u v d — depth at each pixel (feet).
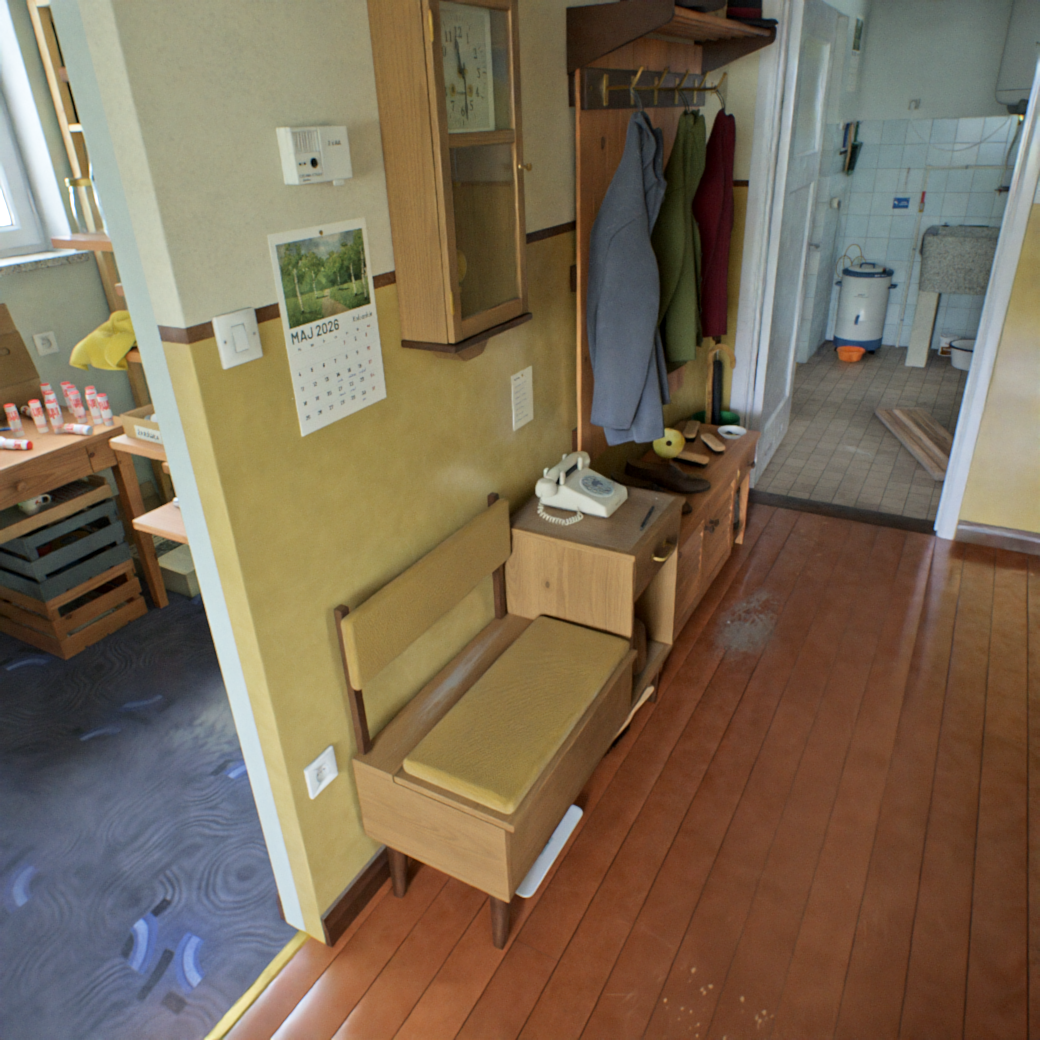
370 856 6.161
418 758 5.370
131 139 3.463
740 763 7.310
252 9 3.796
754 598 9.761
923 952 5.621
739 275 10.873
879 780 7.060
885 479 12.690
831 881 6.163
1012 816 6.652
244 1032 5.306
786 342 13.073
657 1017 5.289
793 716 7.846
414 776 5.403
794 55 9.874
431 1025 5.299
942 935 5.729
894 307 19.319
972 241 16.326
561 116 6.536
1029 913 5.857
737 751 7.448
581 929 5.882
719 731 7.697
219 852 6.638
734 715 7.892
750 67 9.786
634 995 5.427
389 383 5.247
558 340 7.267
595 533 6.553
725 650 8.845
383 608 5.283
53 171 9.527
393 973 5.634
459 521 6.359
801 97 10.743
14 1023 5.420
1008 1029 5.134
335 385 4.787
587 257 7.222
